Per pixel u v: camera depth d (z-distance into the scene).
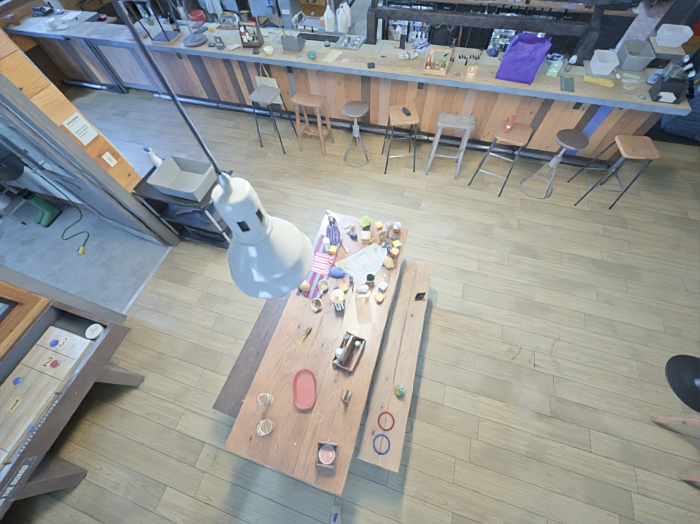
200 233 3.267
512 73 2.990
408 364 2.241
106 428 2.498
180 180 2.778
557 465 2.239
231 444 1.767
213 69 4.223
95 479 2.316
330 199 3.721
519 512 2.109
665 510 2.078
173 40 3.861
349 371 1.953
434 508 2.141
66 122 2.132
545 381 2.542
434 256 3.230
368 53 3.512
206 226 2.946
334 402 1.861
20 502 2.258
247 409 1.861
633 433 2.321
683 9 4.539
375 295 2.225
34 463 1.852
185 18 3.604
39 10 4.479
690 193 3.529
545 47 2.750
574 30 3.045
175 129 4.609
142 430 2.479
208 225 2.952
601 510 2.094
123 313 3.036
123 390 2.650
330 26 4.192
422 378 2.597
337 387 1.906
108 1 5.624
